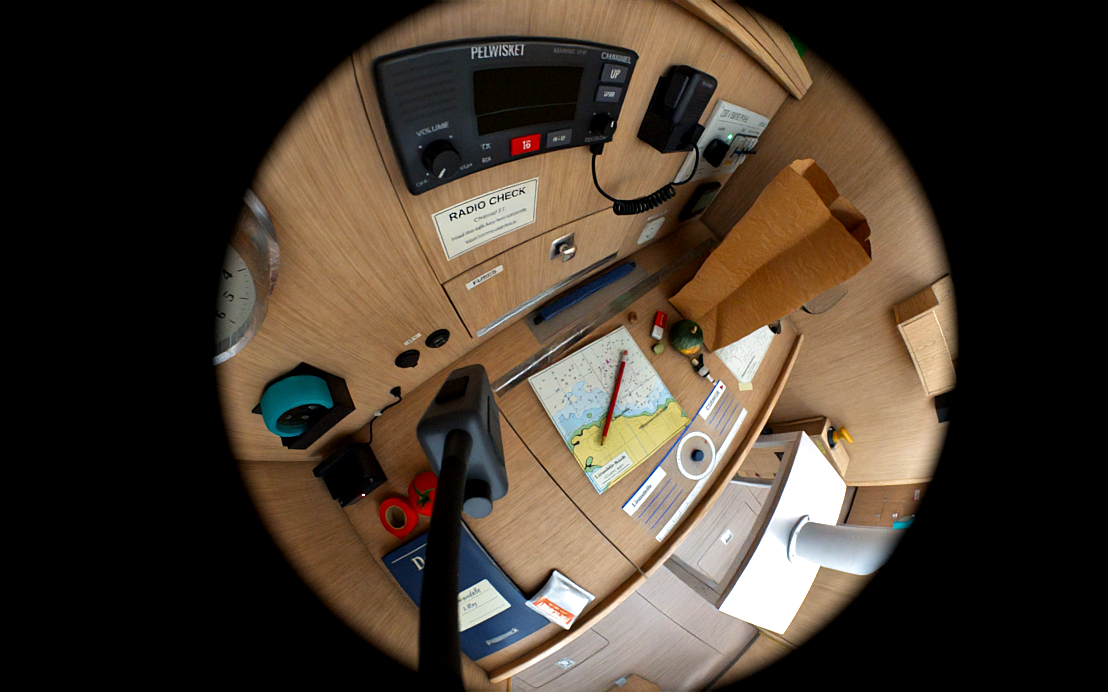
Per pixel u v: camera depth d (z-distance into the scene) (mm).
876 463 477
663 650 738
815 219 214
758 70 188
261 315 71
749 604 272
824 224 209
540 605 245
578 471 359
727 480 376
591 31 93
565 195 245
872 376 438
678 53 135
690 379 460
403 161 97
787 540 336
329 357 170
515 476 337
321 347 155
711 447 410
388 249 151
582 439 373
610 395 408
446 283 232
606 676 631
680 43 123
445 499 59
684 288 466
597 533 325
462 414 106
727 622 835
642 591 900
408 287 196
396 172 110
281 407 115
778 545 330
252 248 50
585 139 169
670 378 452
